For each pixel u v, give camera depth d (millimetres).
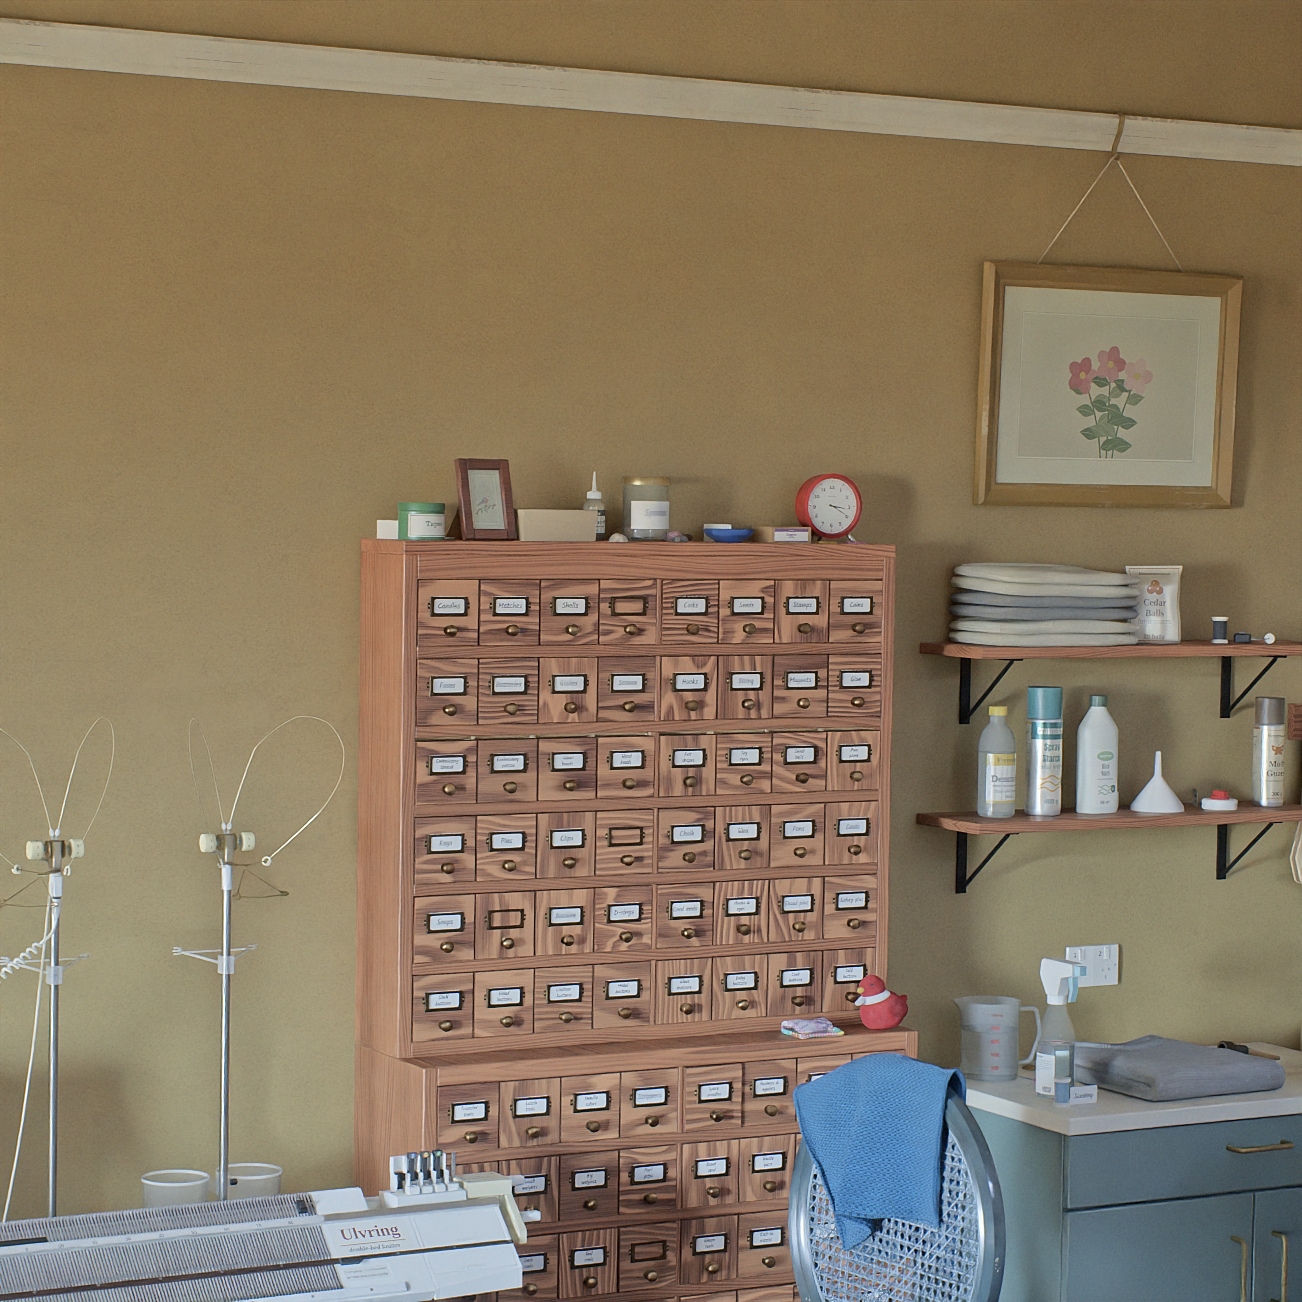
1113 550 6182
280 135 5335
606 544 5462
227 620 5333
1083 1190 5614
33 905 5200
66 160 5165
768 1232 5562
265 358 5342
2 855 5172
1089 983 6195
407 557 5288
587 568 5447
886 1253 5042
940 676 6008
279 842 5397
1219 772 6330
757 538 5686
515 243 5548
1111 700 6197
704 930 5588
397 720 5313
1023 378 6040
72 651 5210
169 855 5306
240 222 5309
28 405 5155
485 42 5503
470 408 5523
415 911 5325
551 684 5422
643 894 5528
